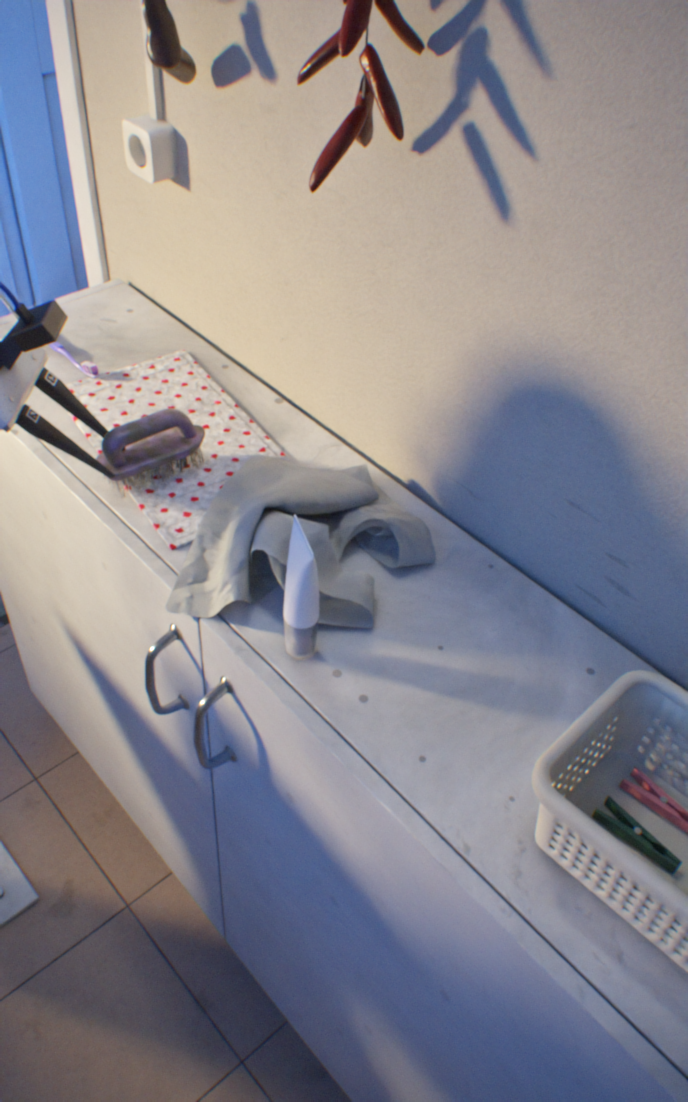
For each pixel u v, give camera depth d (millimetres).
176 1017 1497
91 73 1260
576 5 691
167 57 966
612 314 791
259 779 1028
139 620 1106
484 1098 932
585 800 814
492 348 915
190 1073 1439
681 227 709
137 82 1185
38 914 1608
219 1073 1441
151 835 1583
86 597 1238
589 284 796
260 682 899
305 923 1130
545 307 843
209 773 1164
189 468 1114
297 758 912
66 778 1798
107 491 1084
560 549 969
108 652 1277
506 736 860
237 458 1132
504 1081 872
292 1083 1435
